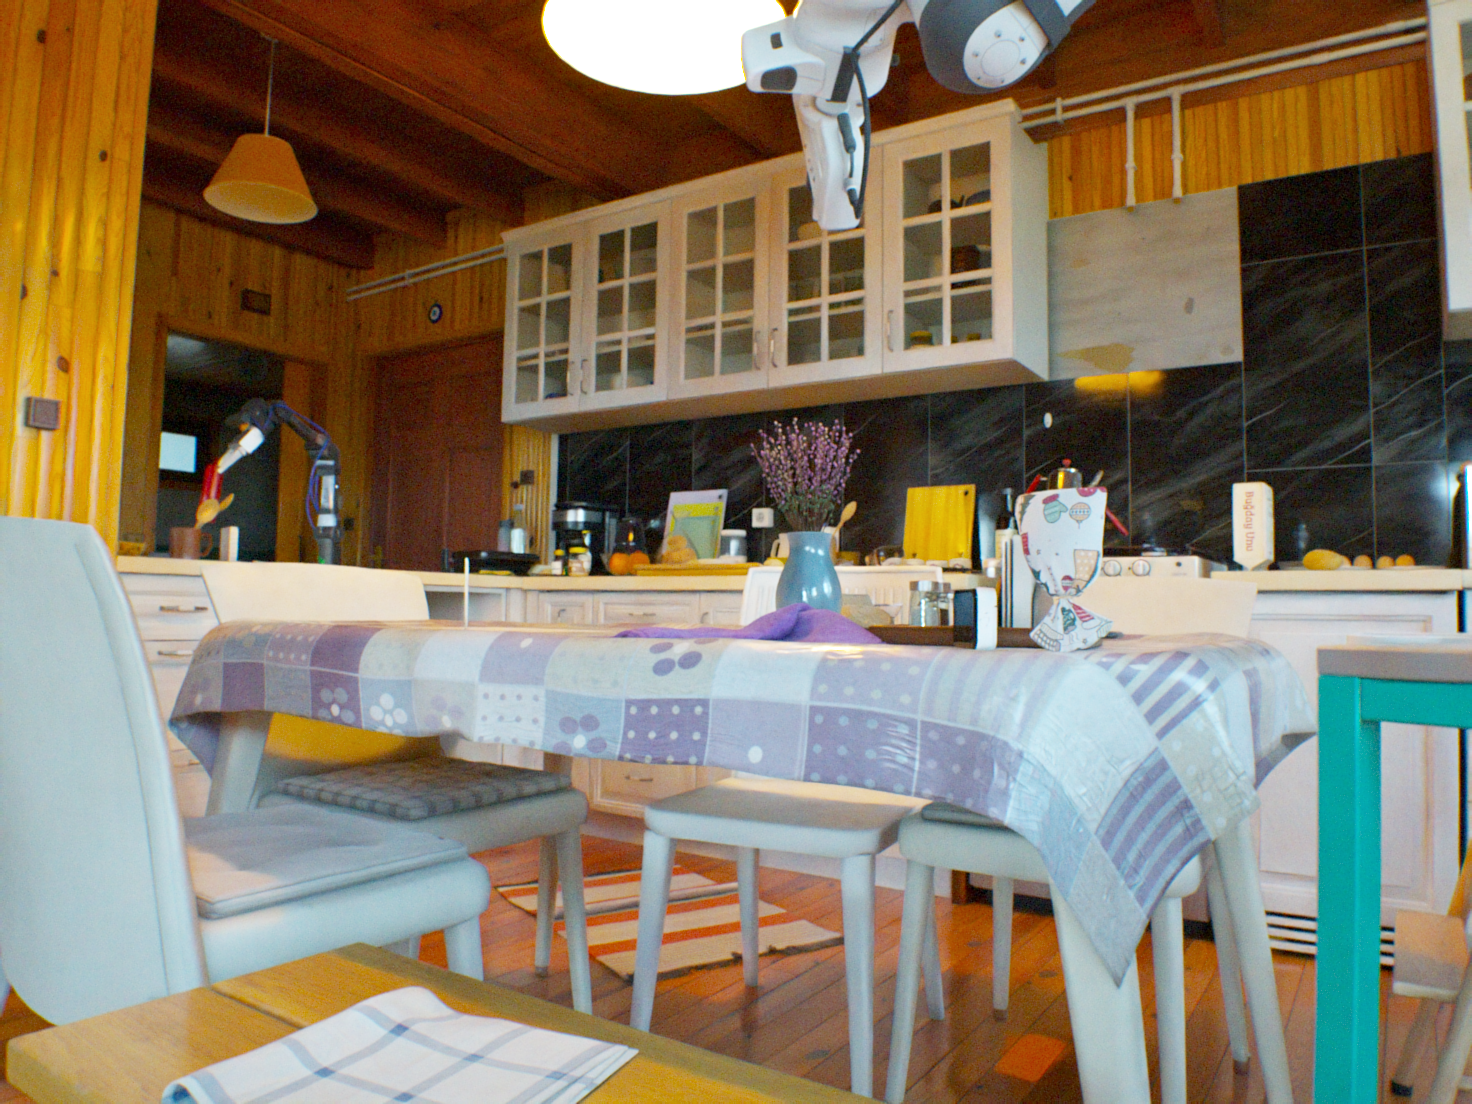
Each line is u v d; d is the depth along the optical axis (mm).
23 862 1039
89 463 2326
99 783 948
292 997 864
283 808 1416
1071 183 3330
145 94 2427
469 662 1128
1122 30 3250
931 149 3229
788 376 3474
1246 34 3039
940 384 3415
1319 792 553
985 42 762
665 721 974
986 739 803
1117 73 3253
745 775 2098
